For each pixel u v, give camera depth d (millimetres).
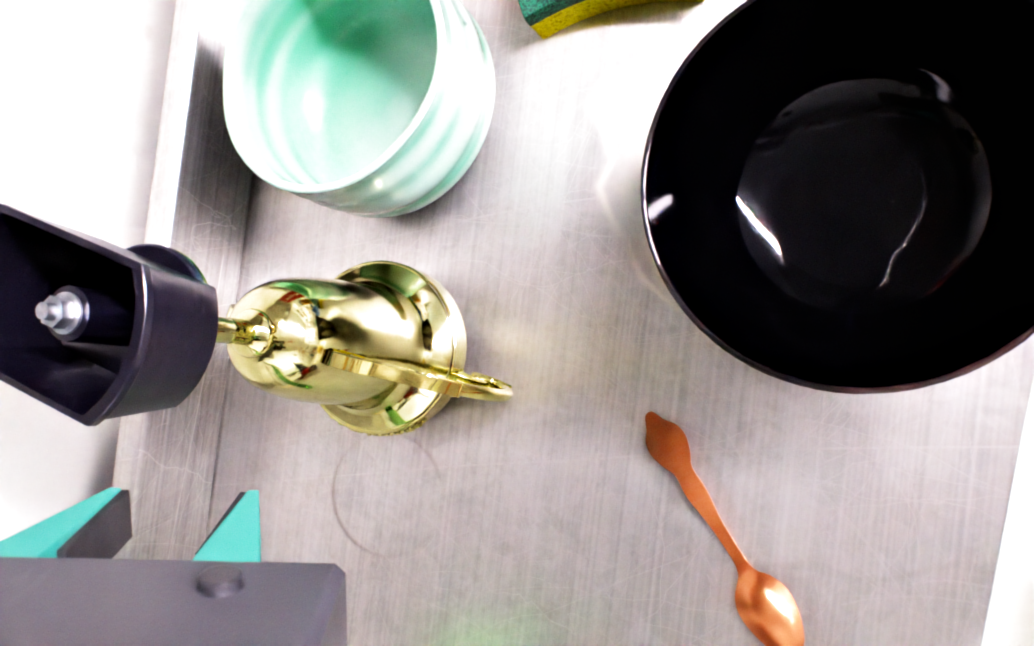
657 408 405
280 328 330
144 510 442
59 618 114
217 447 491
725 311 344
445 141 391
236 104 414
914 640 362
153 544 450
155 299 239
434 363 401
